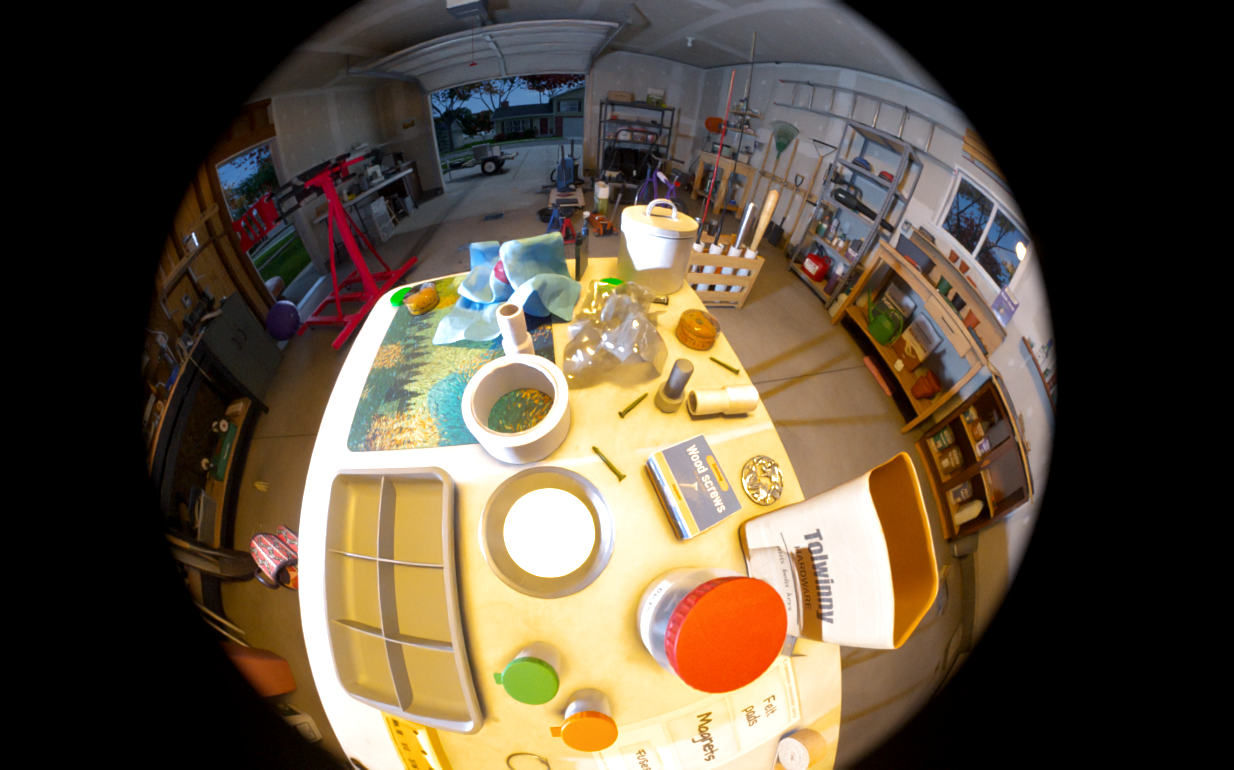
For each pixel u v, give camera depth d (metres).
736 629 0.093
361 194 1.709
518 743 0.076
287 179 0.844
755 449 0.258
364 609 0.128
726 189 2.819
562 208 2.474
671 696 0.116
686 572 0.153
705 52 1.482
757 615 0.097
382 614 0.119
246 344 0.770
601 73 2.333
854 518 0.089
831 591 0.091
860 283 1.325
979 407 0.500
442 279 0.420
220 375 0.566
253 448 0.749
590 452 0.251
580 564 0.183
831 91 0.774
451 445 0.244
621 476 0.232
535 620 0.159
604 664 0.138
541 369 0.248
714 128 2.596
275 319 1.087
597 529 0.198
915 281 0.832
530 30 0.984
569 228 1.945
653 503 0.225
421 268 1.841
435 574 0.168
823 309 1.840
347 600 0.125
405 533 0.184
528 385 0.283
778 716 0.076
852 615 0.067
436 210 2.924
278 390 1.037
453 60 1.330
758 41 0.744
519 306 0.247
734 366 0.328
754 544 0.179
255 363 0.880
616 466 0.244
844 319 1.809
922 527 0.068
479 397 0.238
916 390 0.988
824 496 0.118
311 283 1.932
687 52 1.634
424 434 0.246
